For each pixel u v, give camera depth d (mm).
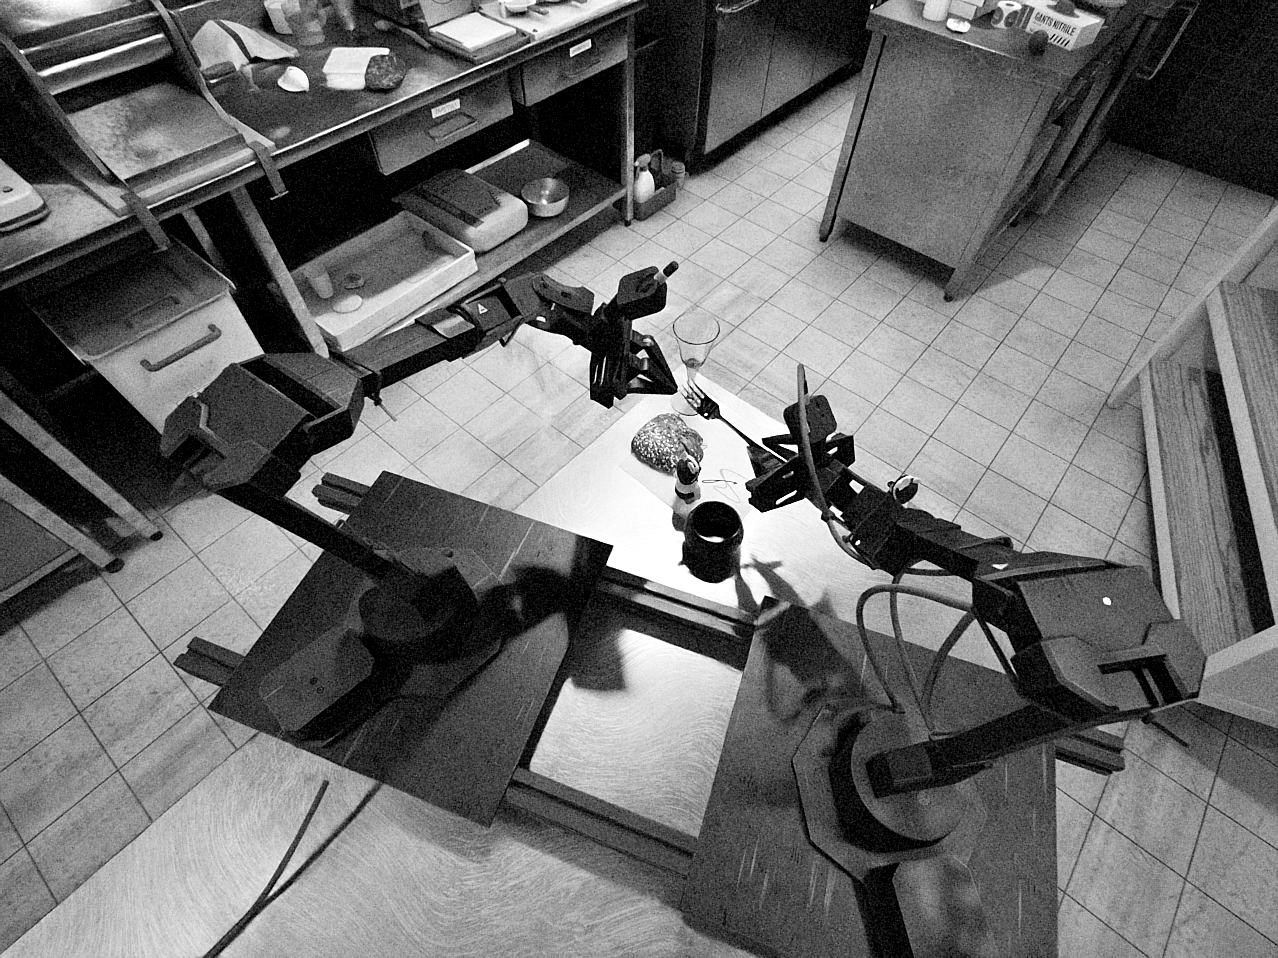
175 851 734
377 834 749
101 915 698
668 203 3073
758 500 778
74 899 706
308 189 2404
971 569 499
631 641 892
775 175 3257
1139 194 3246
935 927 629
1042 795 750
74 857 1488
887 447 2256
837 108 3688
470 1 2017
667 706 842
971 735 524
